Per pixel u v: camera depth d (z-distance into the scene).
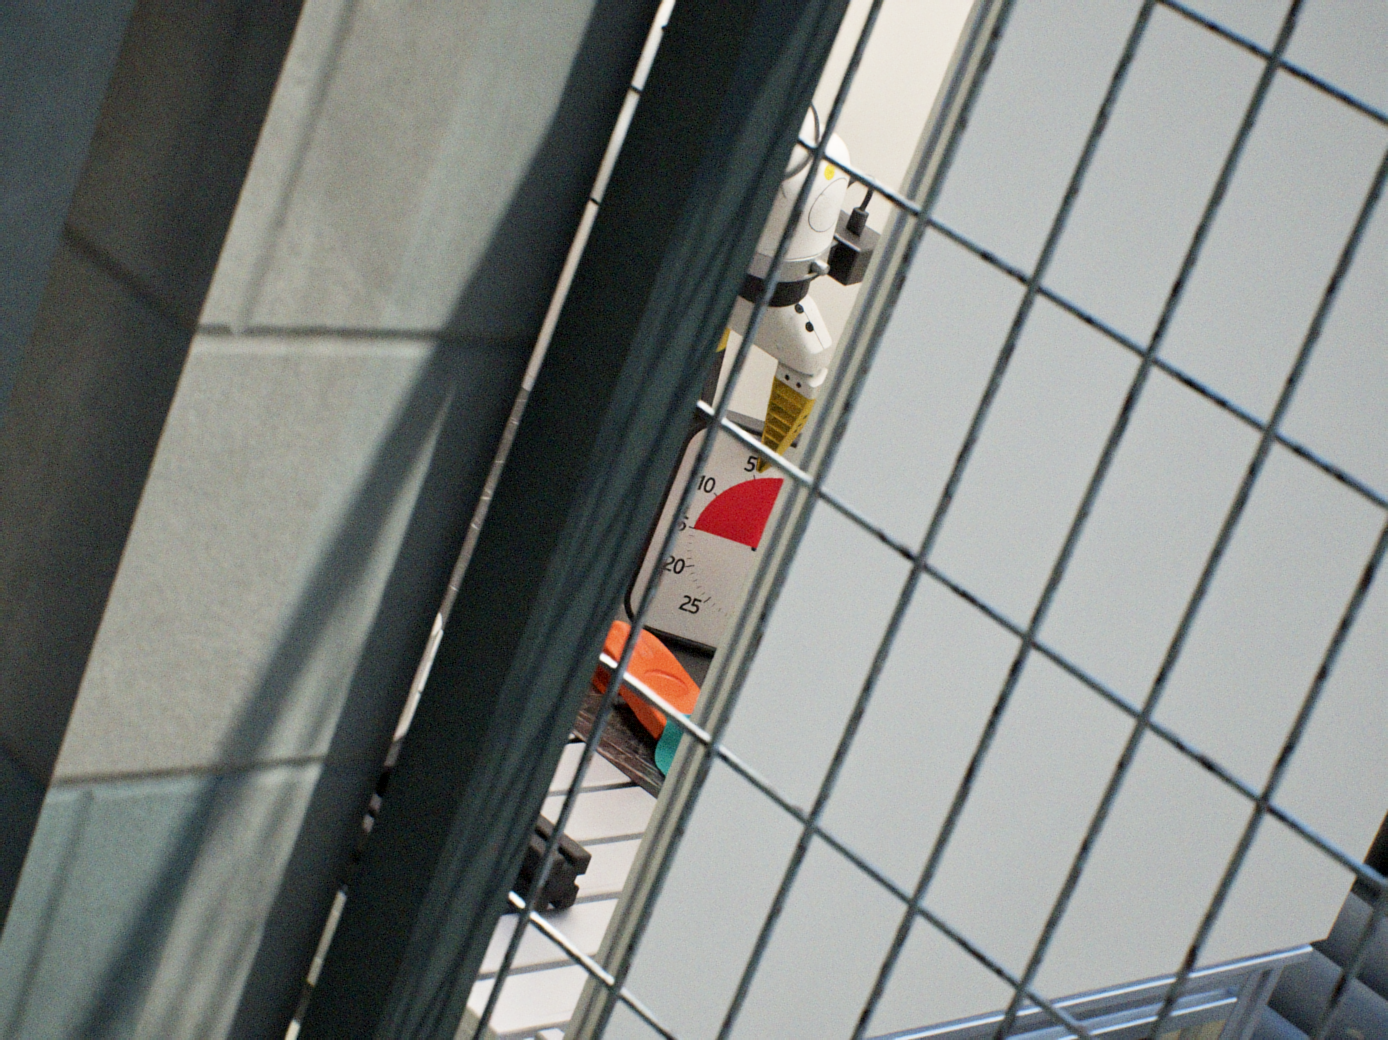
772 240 2.550
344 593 1.477
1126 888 2.414
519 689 1.477
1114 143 1.970
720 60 1.388
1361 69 2.107
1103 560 2.181
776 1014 2.184
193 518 1.396
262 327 1.370
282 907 1.550
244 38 1.326
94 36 1.258
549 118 1.419
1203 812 2.436
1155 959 2.498
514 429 3.074
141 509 1.375
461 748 1.494
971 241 1.380
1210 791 2.428
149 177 1.366
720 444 2.707
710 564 2.743
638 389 1.433
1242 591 2.320
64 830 1.434
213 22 1.338
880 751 2.115
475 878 1.521
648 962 2.058
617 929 2.054
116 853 1.462
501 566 1.476
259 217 1.341
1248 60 2.020
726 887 2.075
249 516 1.417
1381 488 2.382
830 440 1.424
